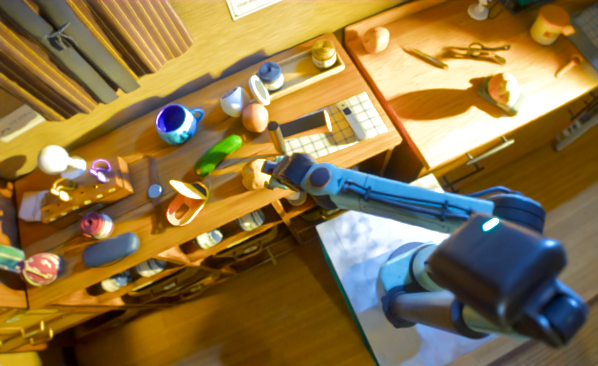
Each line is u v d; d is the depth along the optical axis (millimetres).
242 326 1574
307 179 423
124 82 720
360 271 900
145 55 676
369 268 900
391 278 712
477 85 916
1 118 733
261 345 1536
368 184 391
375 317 857
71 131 887
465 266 215
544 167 1658
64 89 655
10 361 1212
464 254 222
